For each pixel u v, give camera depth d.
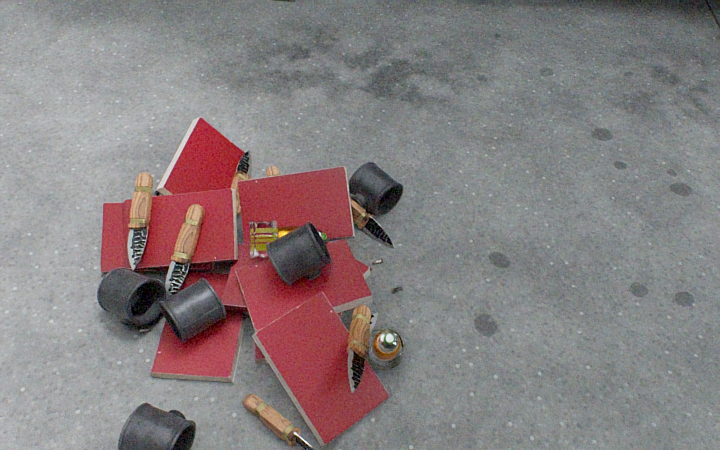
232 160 1.123
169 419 0.782
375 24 1.461
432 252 1.044
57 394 0.862
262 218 0.992
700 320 0.980
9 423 0.834
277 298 0.900
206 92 1.281
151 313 0.920
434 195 1.126
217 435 0.835
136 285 0.877
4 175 1.114
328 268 0.937
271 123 1.230
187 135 1.077
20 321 0.931
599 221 1.102
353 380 0.806
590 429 0.861
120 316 0.943
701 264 1.050
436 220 1.088
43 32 1.388
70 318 0.938
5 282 0.973
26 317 0.936
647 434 0.859
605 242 1.072
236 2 1.496
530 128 1.251
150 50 1.363
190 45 1.380
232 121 1.229
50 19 1.421
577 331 0.958
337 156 1.179
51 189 1.098
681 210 1.127
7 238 1.027
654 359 0.933
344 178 0.979
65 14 1.436
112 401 0.859
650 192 1.152
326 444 0.818
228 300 0.911
